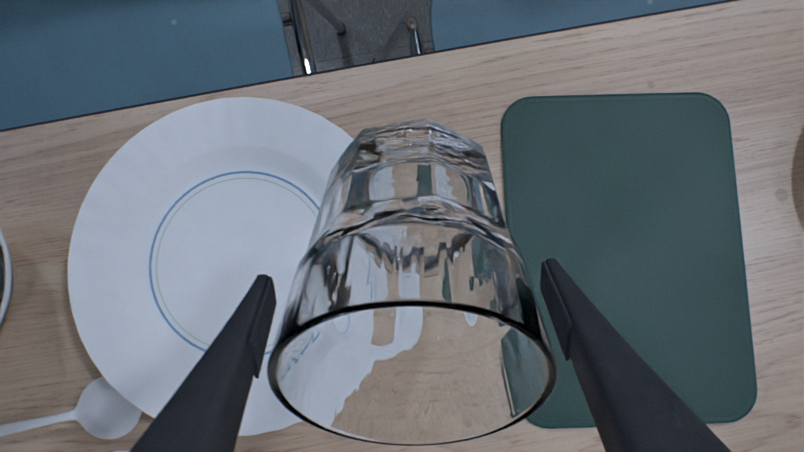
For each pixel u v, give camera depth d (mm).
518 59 508
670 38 509
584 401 466
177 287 445
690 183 489
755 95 502
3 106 805
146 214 449
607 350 153
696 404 465
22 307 481
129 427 457
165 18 824
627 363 148
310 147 448
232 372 153
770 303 478
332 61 1287
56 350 476
